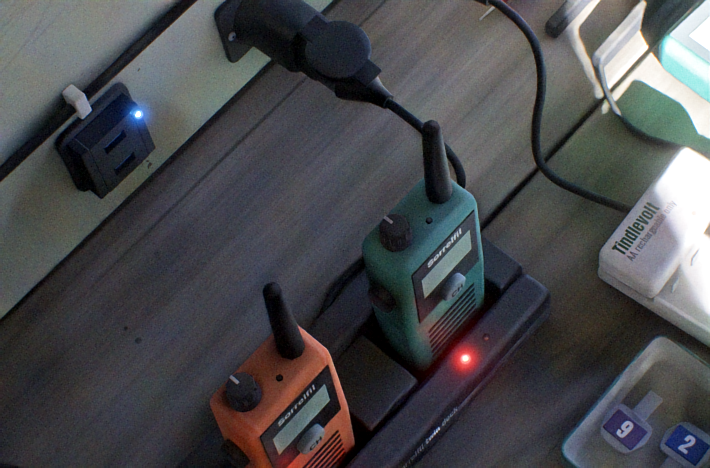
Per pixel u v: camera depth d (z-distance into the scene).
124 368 0.831
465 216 0.711
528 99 0.885
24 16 0.680
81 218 0.801
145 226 0.873
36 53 0.700
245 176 0.882
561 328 0.813
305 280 0.845
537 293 0.791
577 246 0.836
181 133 0.829
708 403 0.782
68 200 0.783
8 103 0.704
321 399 0.699
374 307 0.754
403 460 0.760
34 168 0.747
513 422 0.791
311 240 0.856
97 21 0.721
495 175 0.863
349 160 0.879
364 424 0.763
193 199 0.878
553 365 0.804
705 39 0.854
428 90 0.896
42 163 0.749
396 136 0.883
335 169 0.877
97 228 0.876
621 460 0.773
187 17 0.774
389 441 0.761
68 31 0.708
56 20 0.698
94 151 0.748
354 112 0.895
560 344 0.809
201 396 0.818
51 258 0.800
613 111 0.871
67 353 0.839
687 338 0.802
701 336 0.791
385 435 0.763
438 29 0.917
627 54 0.893
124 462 0.804
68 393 0.828
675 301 0.800
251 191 0.877
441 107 0.890
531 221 0.847
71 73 0.727
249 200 0.874
